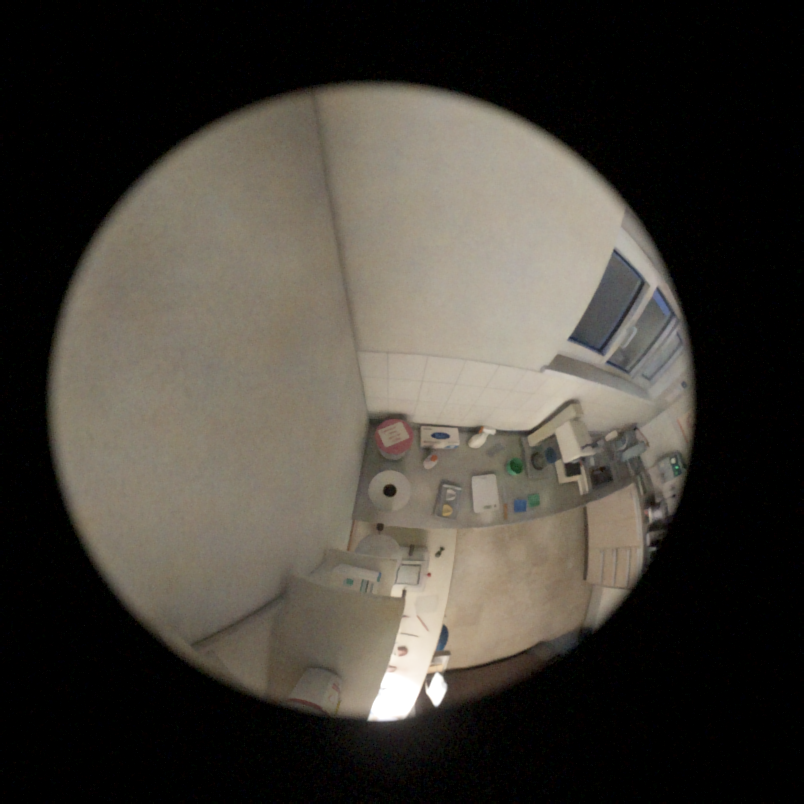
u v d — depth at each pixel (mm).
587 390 451
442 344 526
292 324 230
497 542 1071
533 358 458
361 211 236
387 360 628
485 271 297
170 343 69
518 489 706
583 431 441
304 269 222
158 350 60
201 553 72
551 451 639
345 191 194
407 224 251
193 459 94
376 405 907
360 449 856
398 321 488
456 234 244
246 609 83
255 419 179
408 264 337
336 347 421
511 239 203
